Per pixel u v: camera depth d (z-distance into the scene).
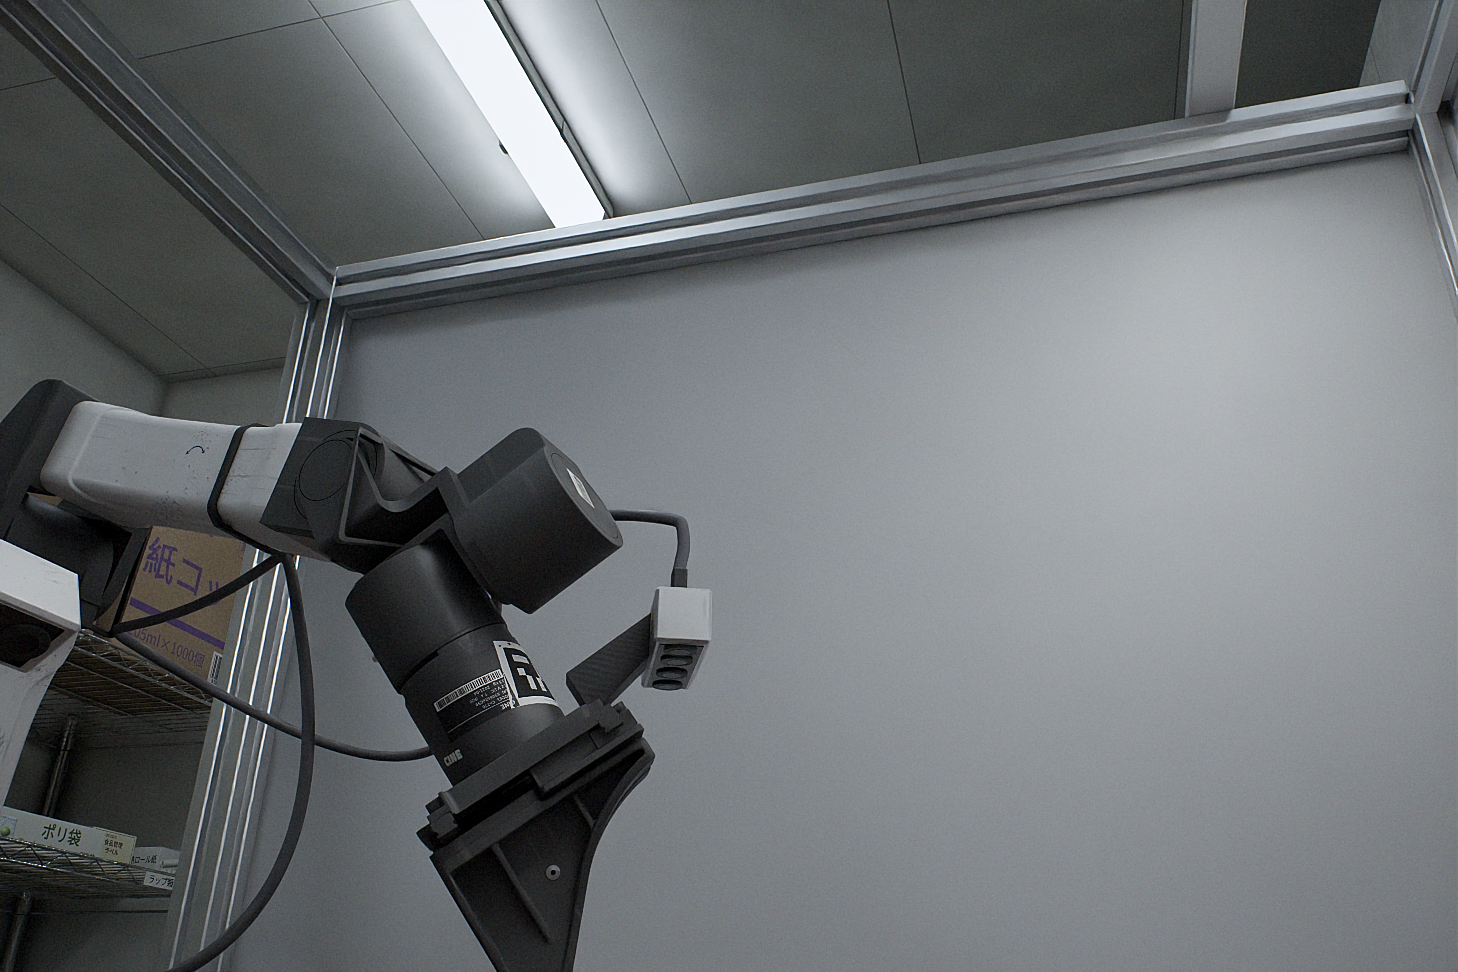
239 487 0.597
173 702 2.376
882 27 1.975
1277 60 2.021
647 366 1.091
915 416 0.991
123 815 2.550
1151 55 2.017
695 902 0.873
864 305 1.052
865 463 0.986
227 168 1.055
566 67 2.069
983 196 1.029
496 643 0.528
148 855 2.248
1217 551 0.874
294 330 1.183
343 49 2.043
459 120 2.190
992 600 0.906
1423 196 0.938
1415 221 0.939
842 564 0.953
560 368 1.119
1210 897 0.780
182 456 0.631
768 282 1.093
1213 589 0.863
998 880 0.820
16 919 2.453
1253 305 0.948
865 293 1.057
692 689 0.944
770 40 2.005
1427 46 0.902
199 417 2.988
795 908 0.851
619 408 1.080
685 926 0.867
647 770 0.544
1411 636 0.812
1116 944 0.783
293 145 2.260
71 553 0.681
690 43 2.014
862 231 1.075
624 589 1.000
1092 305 0.988
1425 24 0.892
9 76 2.115
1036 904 0.807
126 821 2.542
